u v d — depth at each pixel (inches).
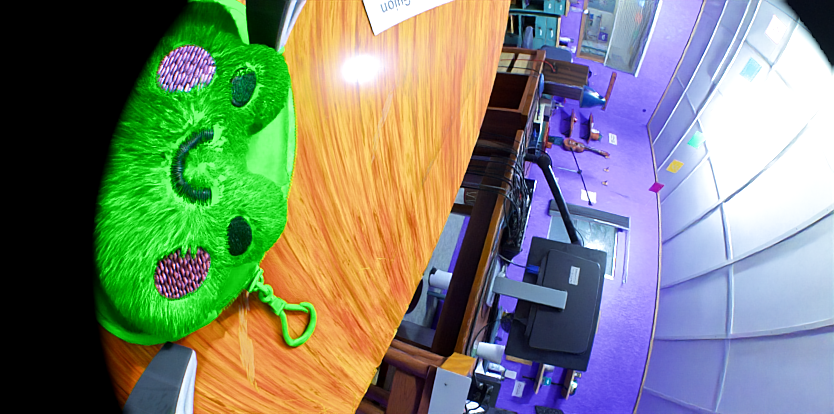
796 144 17.13
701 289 63.19
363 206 5.53
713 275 57.64
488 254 27.68
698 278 66.21
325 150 3.78
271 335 3.25
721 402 36.81
